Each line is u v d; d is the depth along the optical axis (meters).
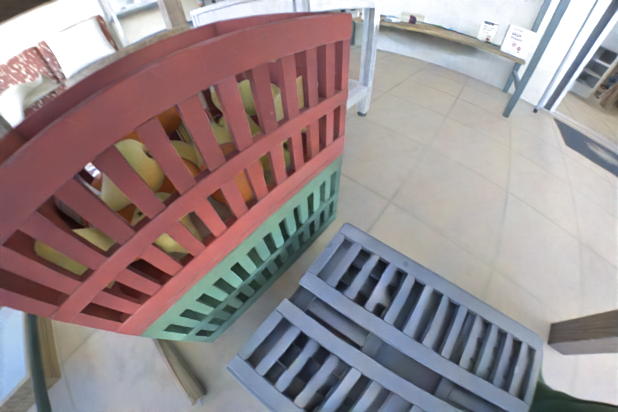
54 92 0.801
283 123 0.201
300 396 0.198
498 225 0.455
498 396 0.154
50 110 0.179
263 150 0.198
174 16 0.463
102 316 0.140
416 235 0.471
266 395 0.200
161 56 0.267
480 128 0.734
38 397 0.158
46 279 0.087
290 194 0.282
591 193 0.465
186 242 0.185
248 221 0.242
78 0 0.832
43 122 0.178
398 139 0.696
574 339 0.201
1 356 0.243
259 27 0.119
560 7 0.336
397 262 0.290
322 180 0.334
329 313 0.271
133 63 0.241
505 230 0.443
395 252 0.300
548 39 0.438
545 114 0.856
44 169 0.068
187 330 0.273
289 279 0.439
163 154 0.126
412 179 0.578
